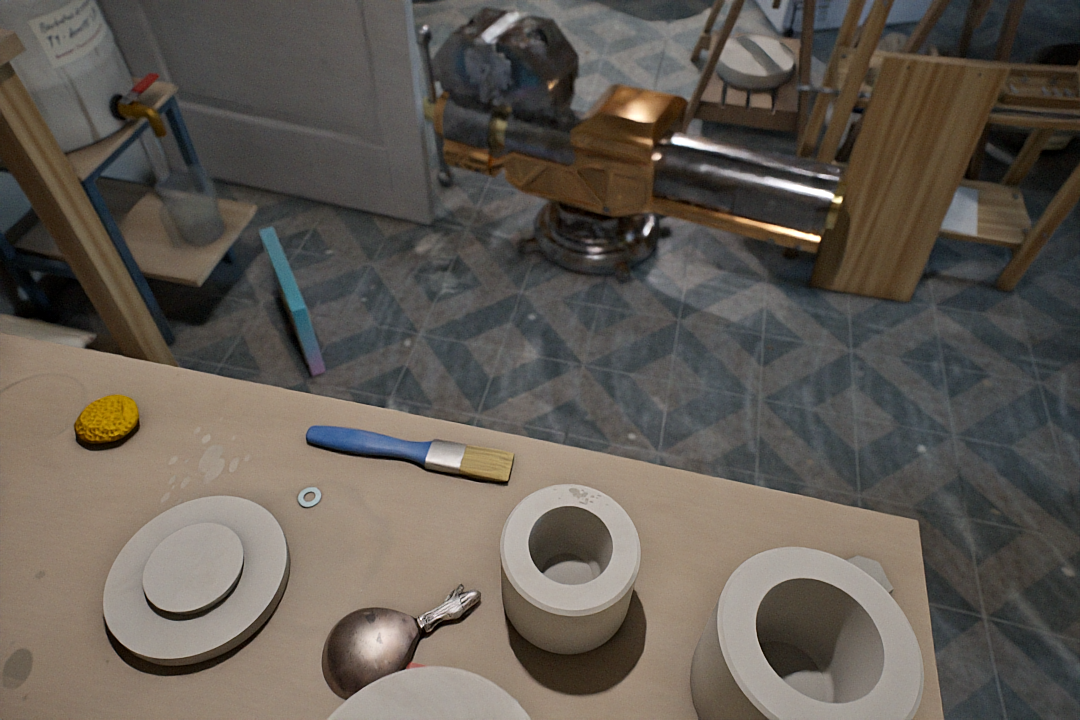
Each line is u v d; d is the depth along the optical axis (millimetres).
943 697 1419
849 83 1795
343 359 1912
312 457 712
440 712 410
